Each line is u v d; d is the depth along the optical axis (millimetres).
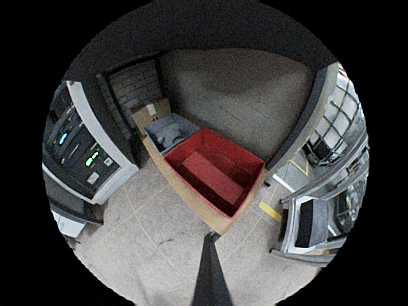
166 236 375
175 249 328
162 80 670
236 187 395
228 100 427
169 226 417
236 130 520
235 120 481
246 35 65
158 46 112
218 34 83
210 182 415
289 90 187
